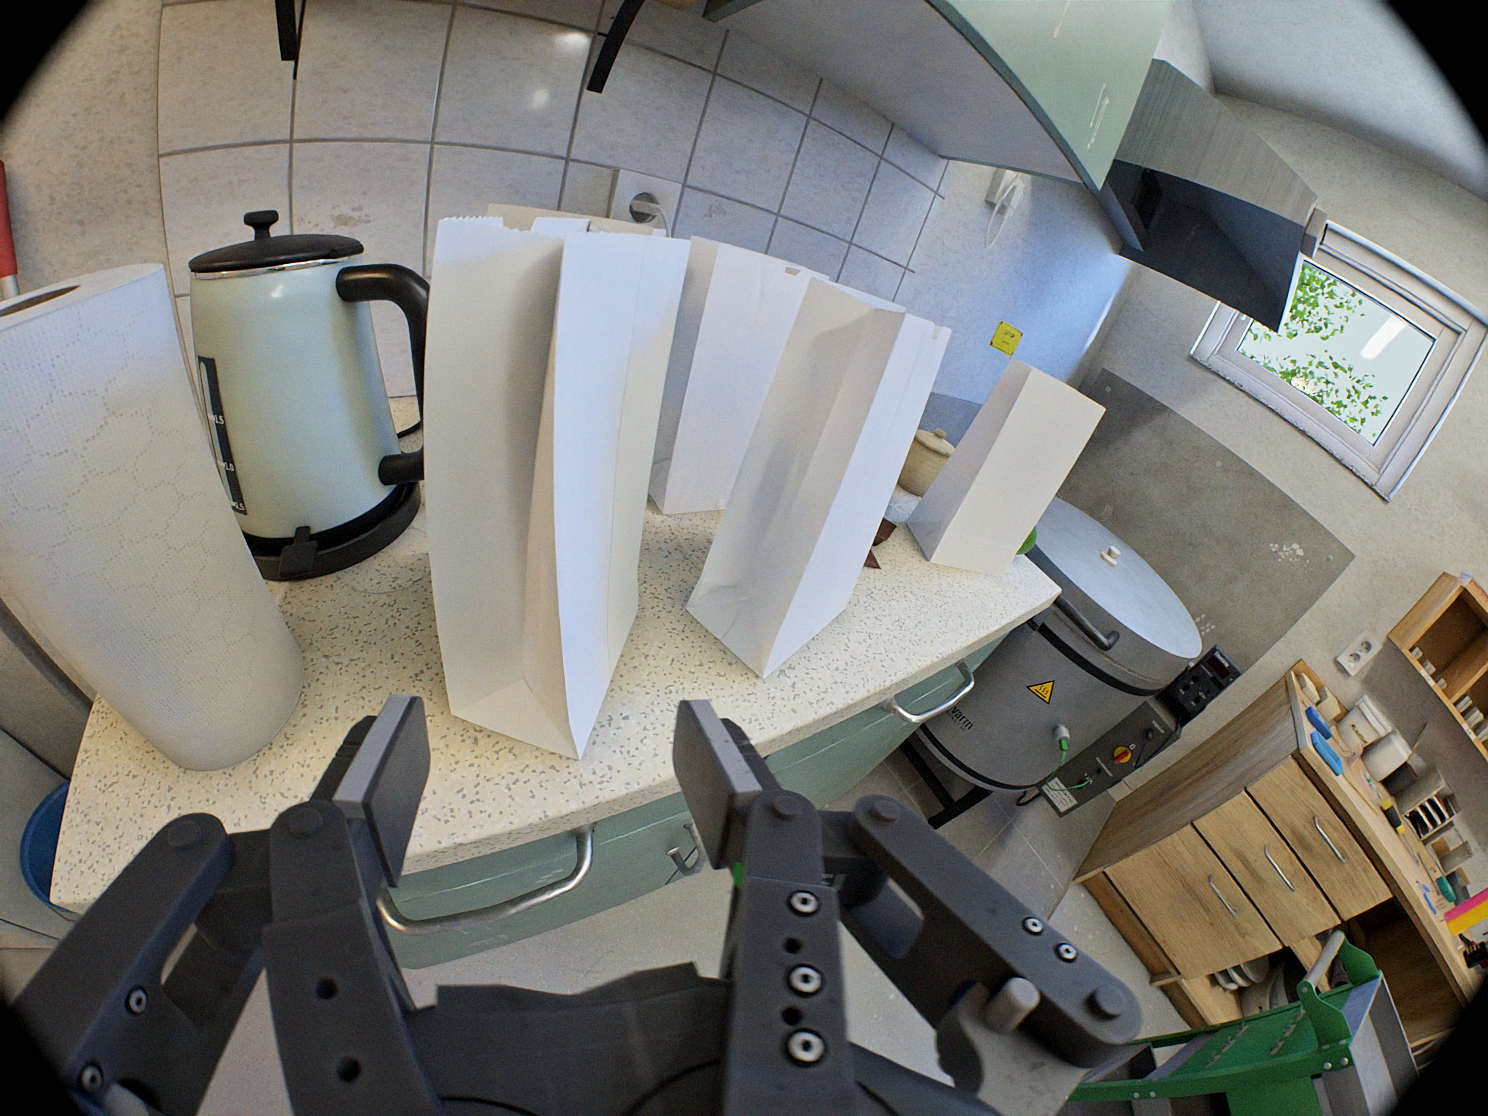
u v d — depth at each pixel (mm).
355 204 312
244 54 145
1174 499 1152
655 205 444
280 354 183
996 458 440
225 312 150
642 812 338
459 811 192
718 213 522
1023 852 1148
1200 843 750
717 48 360
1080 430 422
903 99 414
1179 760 1167
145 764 123
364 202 316
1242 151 329
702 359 357
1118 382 1247
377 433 274
